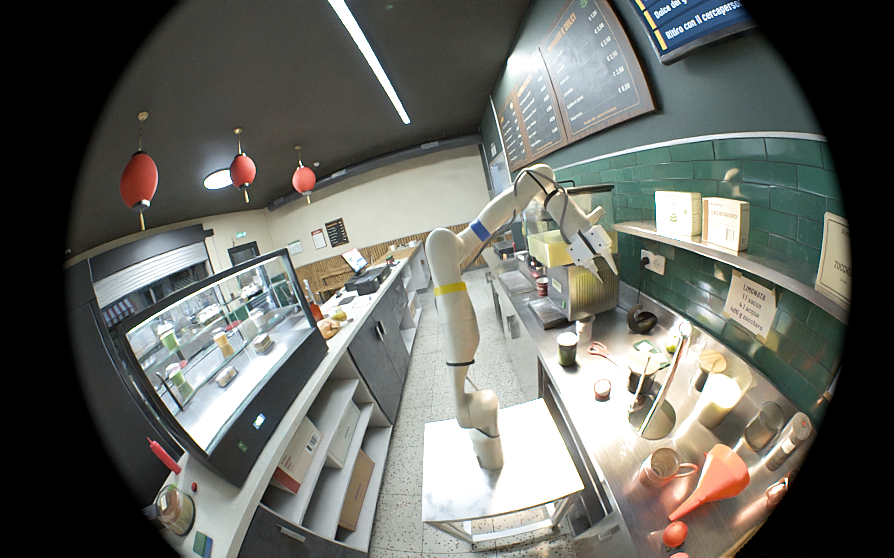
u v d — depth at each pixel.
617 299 0.946
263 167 2.318
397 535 0.703
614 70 0.541
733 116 0.195
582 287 0.918
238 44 0.406
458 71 1.683
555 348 0.857
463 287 0.521
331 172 3.675
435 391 1.902
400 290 2.540
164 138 0.532
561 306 1.039
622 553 0.150
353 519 0.697
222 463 0.278
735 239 0.269
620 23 0.345
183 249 2.079
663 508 0.175
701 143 0.361
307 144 2.334
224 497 0.221
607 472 0.339
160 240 1.530
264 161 2.164
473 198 4.622
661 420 0.389
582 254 0.489
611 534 0.226
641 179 0.717
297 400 0.738
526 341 1.108
